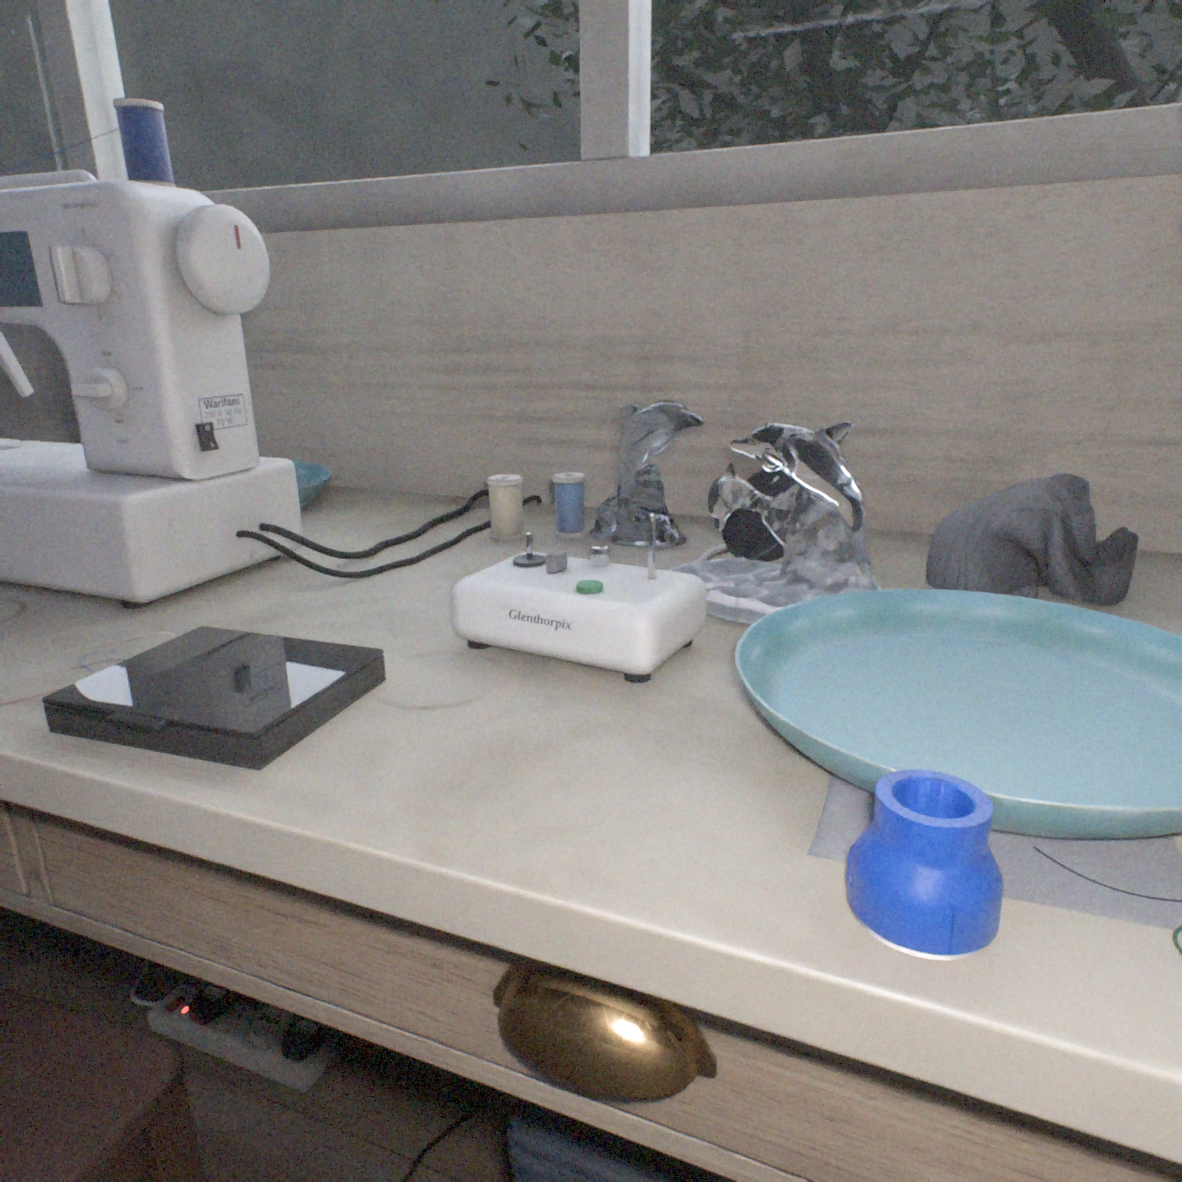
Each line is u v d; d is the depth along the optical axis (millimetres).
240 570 712
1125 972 274
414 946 411
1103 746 395
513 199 981
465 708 459
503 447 1003
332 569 671
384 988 428
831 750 353
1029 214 738
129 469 645
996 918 279
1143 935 290
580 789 380
